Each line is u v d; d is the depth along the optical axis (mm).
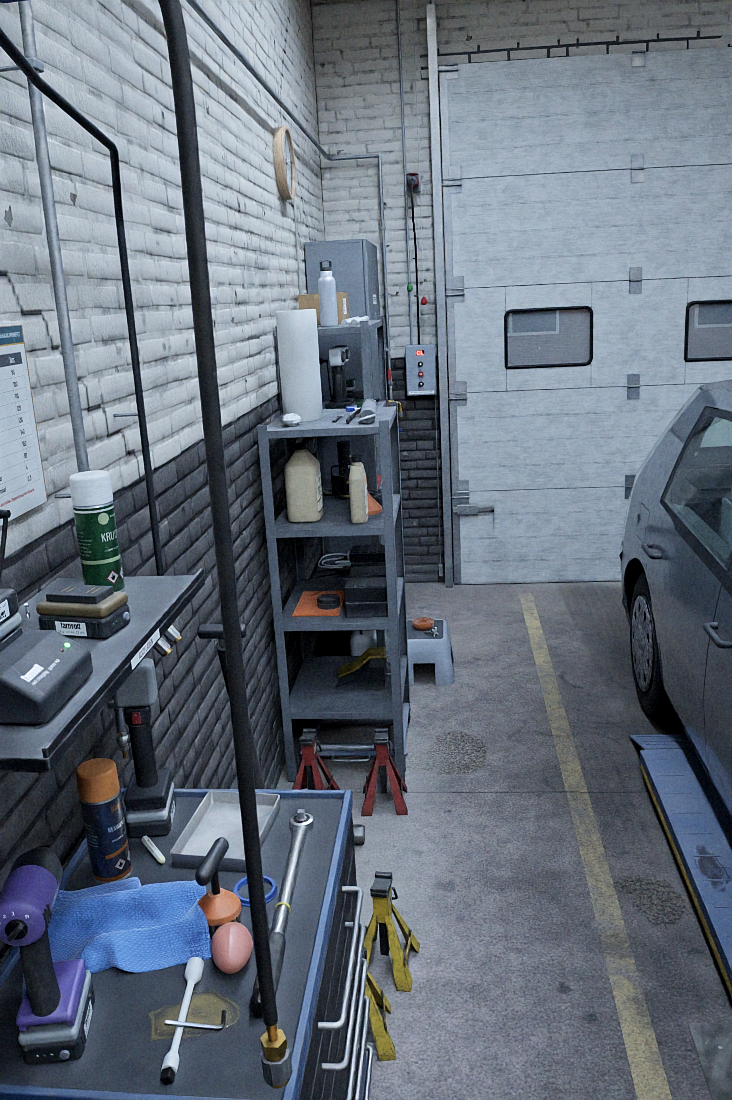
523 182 4972
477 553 5608
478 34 4836
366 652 3692
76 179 1688
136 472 1983
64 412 1614
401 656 3846
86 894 1411
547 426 5344
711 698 2677
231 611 688
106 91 1840
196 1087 1042
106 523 1423
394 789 3202
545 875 2813
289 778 3455
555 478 5427
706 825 2832
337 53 4932
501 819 3132
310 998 1160
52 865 1087
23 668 1013
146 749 1554
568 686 4150
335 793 1654
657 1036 2164
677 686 3150
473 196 5019
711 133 4803
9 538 1401
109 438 1838
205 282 622
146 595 1442
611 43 4784
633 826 3040
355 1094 1352
